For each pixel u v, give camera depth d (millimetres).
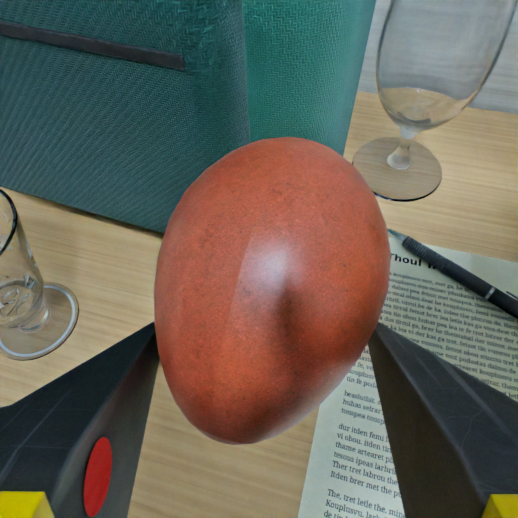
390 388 95
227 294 84
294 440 241
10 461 61
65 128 212
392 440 93
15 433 67
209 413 91
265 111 207
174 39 149
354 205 91
